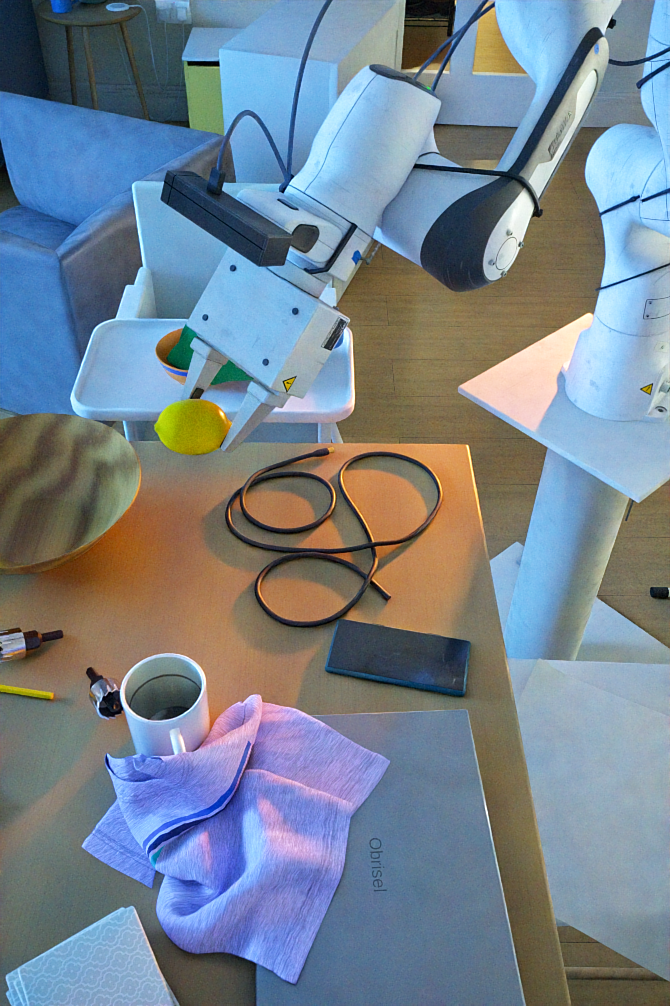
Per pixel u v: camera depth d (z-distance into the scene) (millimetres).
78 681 978
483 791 867
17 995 736
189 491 1204
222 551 1124
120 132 2189
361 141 752
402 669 984
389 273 3130
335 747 894
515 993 736
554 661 1364
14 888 814
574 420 1349
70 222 2343
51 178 2275
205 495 1199
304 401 1337
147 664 887
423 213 805
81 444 1182
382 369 2704
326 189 766
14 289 1772
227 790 851
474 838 831
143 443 1276
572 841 1155
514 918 802
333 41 2560
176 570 1099
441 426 2506
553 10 800
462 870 809
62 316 1766
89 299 1789
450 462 1258
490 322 2908
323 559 1117
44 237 2217
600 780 1219
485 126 4136
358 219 776
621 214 1194
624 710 1301
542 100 797
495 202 782
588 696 1318
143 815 855
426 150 830
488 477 2352
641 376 1306
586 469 1279
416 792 863
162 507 1180
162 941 783
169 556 1116
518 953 781
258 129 2611
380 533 1152
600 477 1266
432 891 795
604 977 1252
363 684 981
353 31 2631
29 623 1035
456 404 2582
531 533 1603
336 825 825
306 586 1084
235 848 841
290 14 2743
